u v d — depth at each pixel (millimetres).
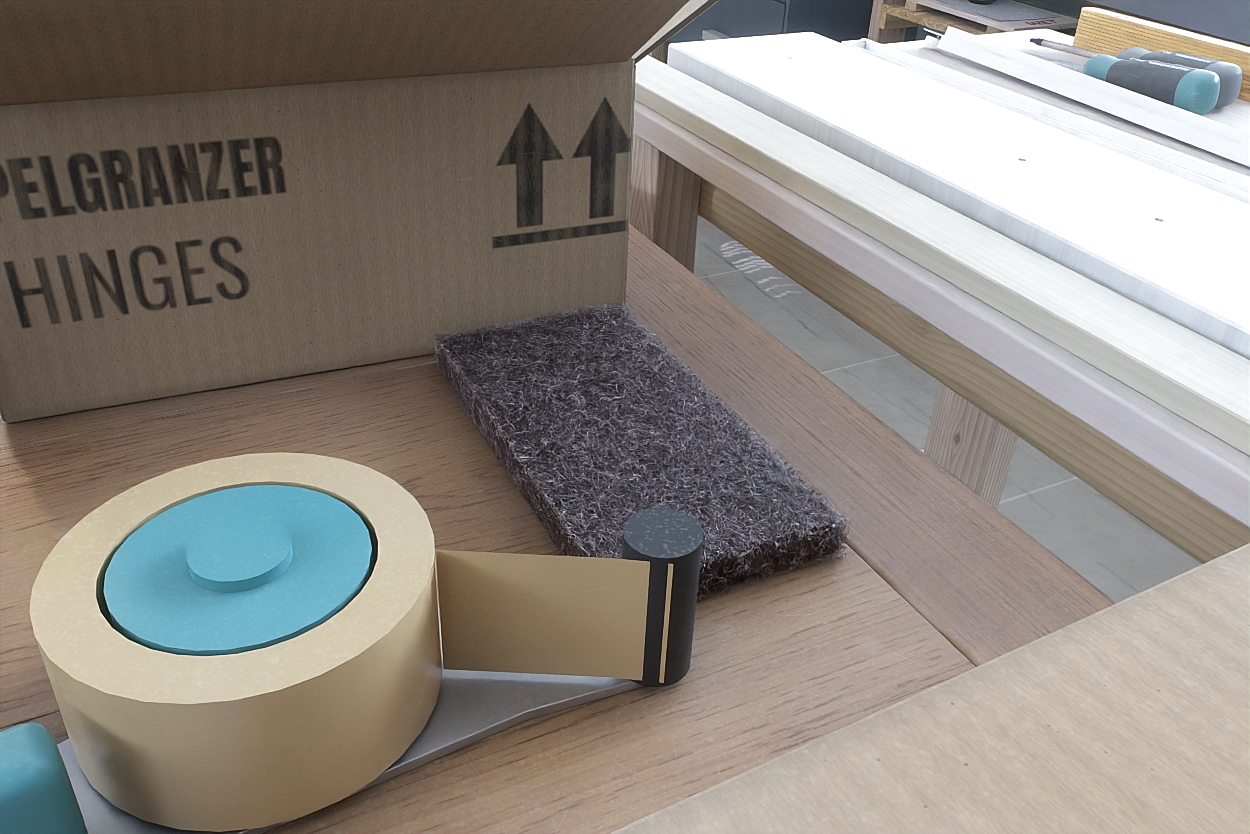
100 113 410
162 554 309
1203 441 409
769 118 690
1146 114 741
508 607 326
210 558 302
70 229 427
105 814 294
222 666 273
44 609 288
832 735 194
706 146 678
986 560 407
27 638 353
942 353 598
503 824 301
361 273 485
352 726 289
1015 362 479
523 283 520
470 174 482
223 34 368
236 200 447
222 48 380
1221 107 802
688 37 3206
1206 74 754
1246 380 424
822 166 616
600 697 340
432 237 490
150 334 461
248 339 479
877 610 381
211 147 432
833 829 177
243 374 487
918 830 177
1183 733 197
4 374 445
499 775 315
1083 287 491
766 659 359
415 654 303
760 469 424
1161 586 233
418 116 459
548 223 509
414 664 304
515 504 424
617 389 471
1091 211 555
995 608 384
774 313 2271
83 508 411
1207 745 195
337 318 491
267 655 277
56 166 414
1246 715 201
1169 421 420
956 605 385
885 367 2094
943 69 827
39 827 260
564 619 328
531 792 310
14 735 262
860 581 394
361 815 301
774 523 395
